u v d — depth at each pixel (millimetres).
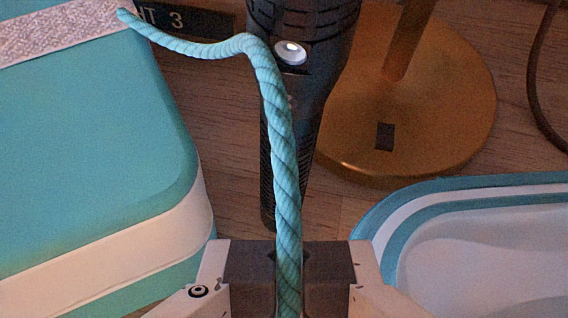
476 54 322
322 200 285
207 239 215
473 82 308
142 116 170
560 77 340
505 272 167
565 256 171
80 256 158
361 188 290
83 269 169
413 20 251
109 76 178
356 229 179
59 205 152
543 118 312
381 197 288
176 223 173
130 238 165
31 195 153
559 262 170
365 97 293
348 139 283
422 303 159
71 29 187
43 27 187
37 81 175
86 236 150
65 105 171
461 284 164
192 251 210
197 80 325
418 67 305
